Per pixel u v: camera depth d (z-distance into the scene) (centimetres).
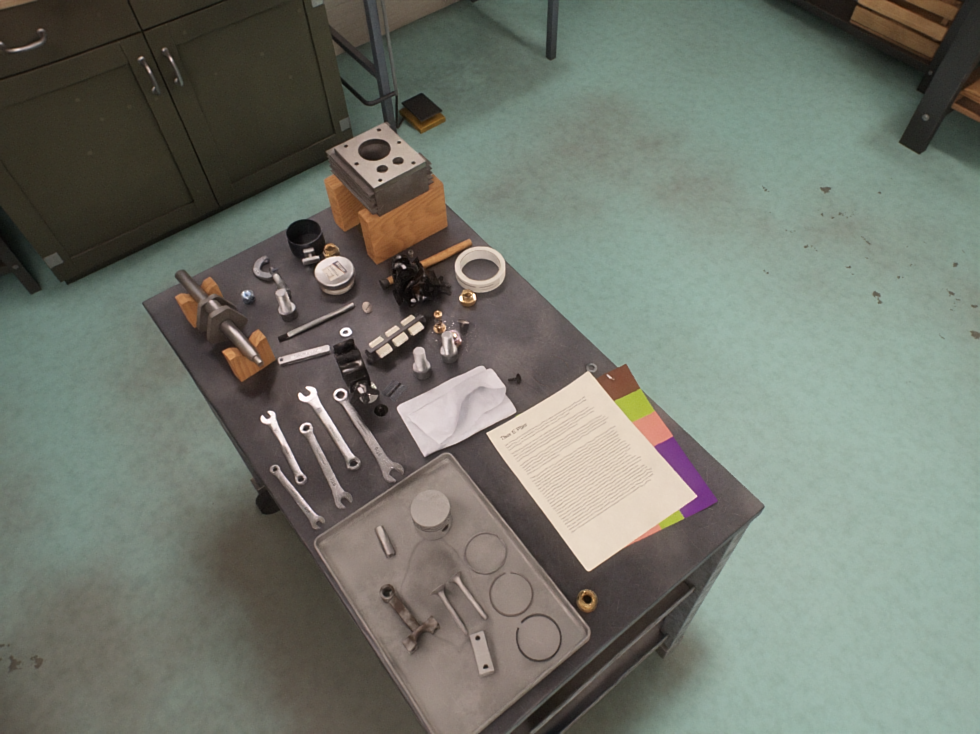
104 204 243.6
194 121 243.3
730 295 255.6
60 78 212.0
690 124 304.0
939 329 246.7
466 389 129.5
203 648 194.4
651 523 120.7
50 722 186.3
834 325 248.1
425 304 146.1
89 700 188.5
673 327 248.5
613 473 125.4
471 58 329.9
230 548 208.7
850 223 272.9
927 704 185.9
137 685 190.0
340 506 122.5
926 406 231.0
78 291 259.8
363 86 320.1
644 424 130.7
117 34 213.5
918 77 317.0
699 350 243.3
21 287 261.0
